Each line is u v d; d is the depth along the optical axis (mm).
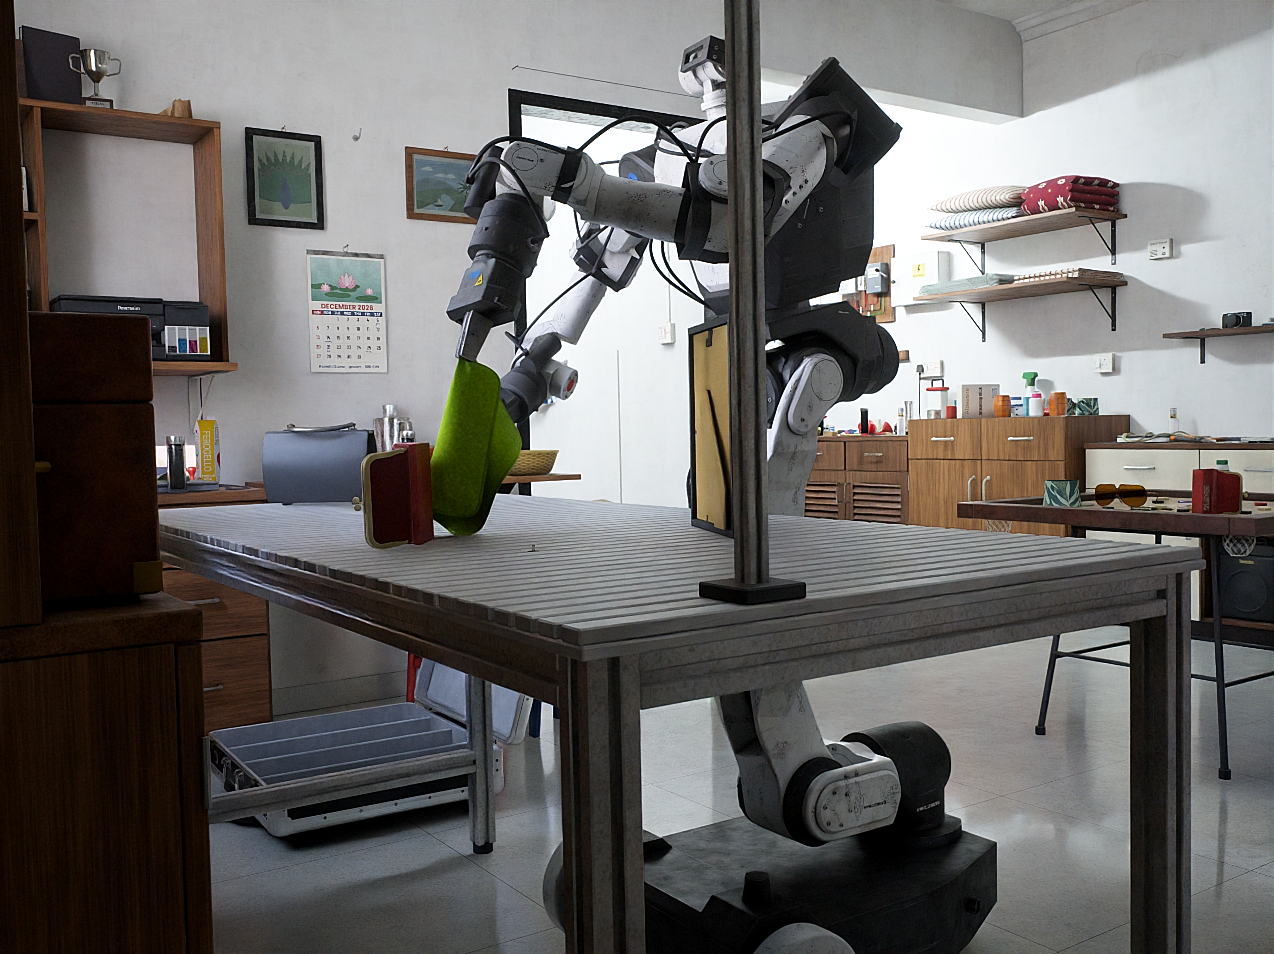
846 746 2033
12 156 750
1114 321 5437
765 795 1937
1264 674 3071
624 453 5573
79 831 782
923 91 5409
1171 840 1192
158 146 3571
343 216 3898
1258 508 3161
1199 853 2441
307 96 3820
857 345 1953
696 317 5070
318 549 1378
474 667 953
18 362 755
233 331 3710
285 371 3804
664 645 828
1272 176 4825
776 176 1527
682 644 836
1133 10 5296
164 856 813
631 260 2278
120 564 839
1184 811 1203
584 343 5821
